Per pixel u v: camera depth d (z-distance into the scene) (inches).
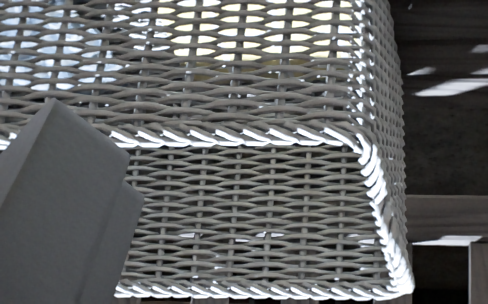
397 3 46.58
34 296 2.08
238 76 37.47
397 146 46.37
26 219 2.21
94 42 47.98
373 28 38.40
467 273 118.88
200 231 50.30
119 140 37.43
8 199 2.21
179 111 37.29
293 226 49.61
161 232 50.78
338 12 38.02
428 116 90.80
